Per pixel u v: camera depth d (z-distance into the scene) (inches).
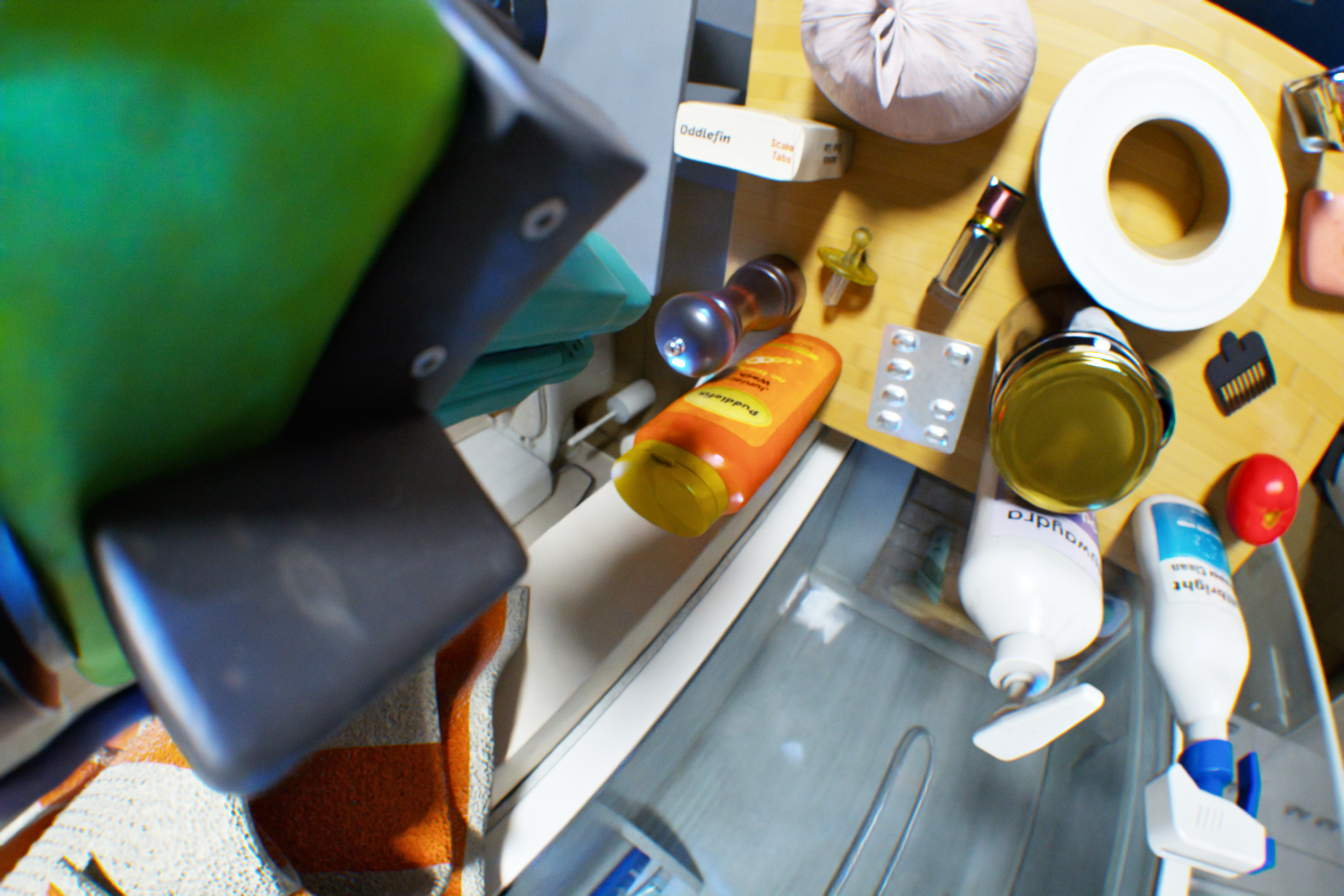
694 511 9.59
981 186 10.19
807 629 52.54
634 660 12.52
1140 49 5.00
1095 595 6.98
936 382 13.42
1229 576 7.00
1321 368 5.15
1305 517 19.97
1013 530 8.21
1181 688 5.76
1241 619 5.83
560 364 4.58
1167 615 7.00
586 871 27.03
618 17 13.60
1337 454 15.32
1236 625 5.70
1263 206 4.49
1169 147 6.56
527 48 15.35
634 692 11.76
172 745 3.17
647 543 13.51
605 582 12.35
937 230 11.46
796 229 13.98
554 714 9.46
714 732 42.29
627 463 10.20
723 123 9.70
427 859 6.11
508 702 9.46
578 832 16.67
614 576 12.52
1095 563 7.62
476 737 7.91
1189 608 6.63
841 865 31.49
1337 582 16.83
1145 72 5.18
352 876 5.38
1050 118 7.06
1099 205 7.23
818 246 13.82
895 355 13.89
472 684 8.74
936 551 26.34
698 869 31.73
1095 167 6.93
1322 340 4.95
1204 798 3.53
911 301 12.85
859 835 33.69
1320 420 5.46
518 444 66.58
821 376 13.50
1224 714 4.57
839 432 21.57
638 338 64.62
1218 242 5.63
